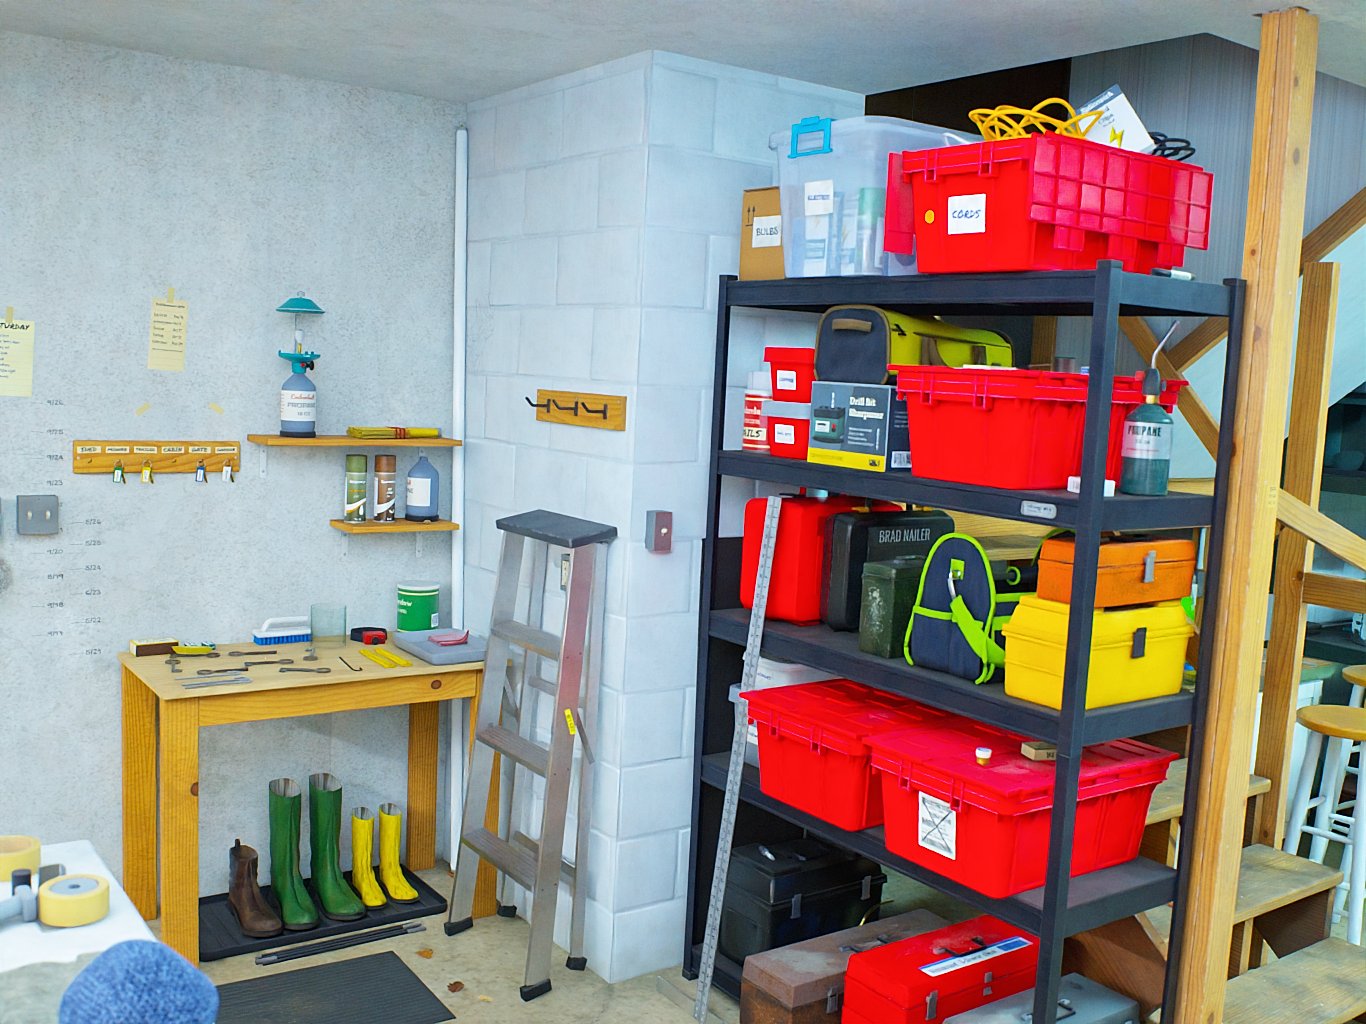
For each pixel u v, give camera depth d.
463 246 4.165
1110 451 2.826
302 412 3.835
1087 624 2.565
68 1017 1.589
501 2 2.954
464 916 3.870
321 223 3.950
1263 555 2.813
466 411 4.215
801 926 3.507
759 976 3.163
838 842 3.142
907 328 3.019
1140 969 3.094
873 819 3.091
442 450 4.268
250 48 3.516
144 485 3.743
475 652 3.836
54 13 3.201
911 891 4.362
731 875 3.567
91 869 2.341
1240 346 2.759
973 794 2.680
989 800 2.645
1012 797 2.622
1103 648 2.650
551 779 3.469
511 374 3.975
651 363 3.440
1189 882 2.915
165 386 3.745
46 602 3.627
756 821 3.804
